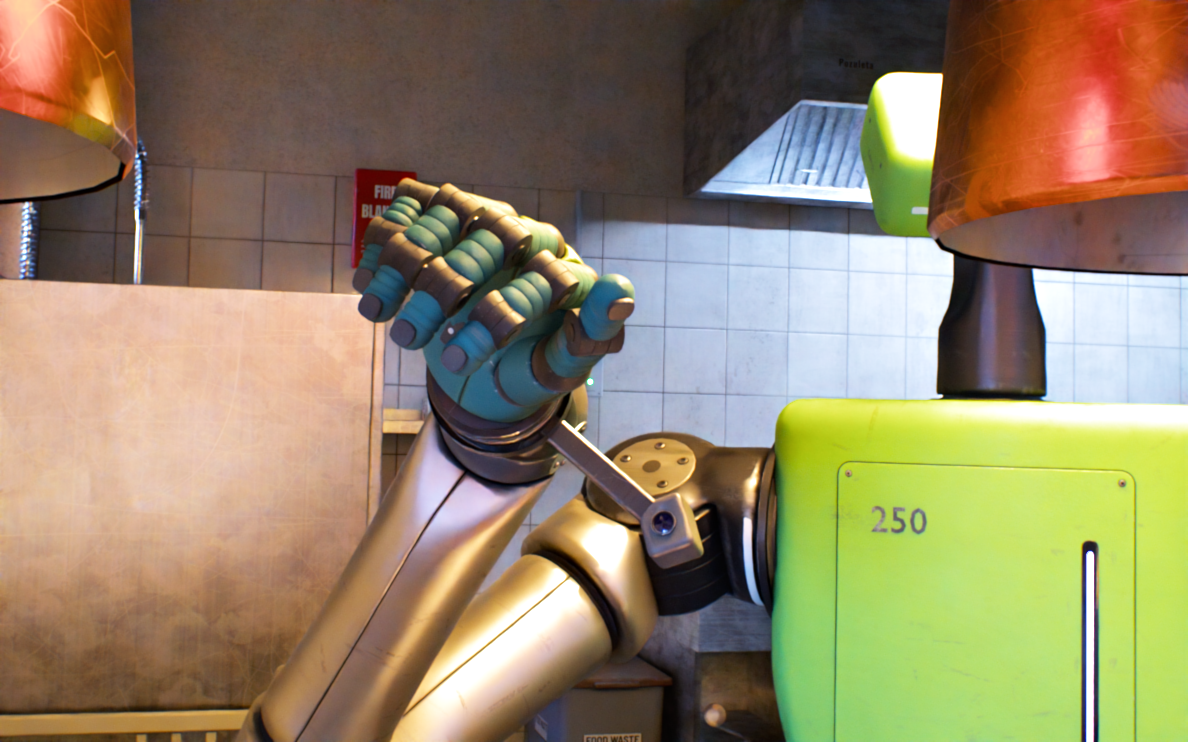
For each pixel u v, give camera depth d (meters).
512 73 4.279
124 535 1.504
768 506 0.946
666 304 4.354
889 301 4.531
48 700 1.477
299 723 0.738
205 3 4.075
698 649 3.605
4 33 0.227
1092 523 0.858
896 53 3.536
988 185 0.317
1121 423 0.861
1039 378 0.923
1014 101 0.313
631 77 4.368
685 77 4.403
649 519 0.645
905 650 0.889
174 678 1.508
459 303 0.471
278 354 1.553
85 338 1.506
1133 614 0.850
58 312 1.501
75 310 1.505
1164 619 0.849
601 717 3.714
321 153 4.129
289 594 1.541
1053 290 4.674
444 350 0.470
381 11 4.194
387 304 0.480
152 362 1.521
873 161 0.914
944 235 0.379
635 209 4.347
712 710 4.088
